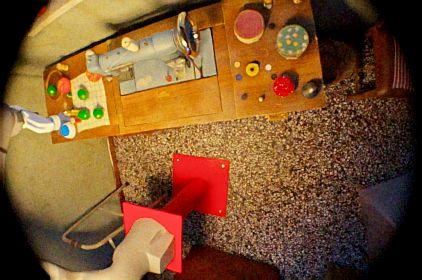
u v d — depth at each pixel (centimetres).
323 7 83.6
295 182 139.5
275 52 61.5
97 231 151.3
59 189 125.0
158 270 72.8
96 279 53.3
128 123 83.9
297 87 61.1
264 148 142.8
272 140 140.3
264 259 154.5
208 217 163.9
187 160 160.8
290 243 146.4
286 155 138.9
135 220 91.5
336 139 127.7
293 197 141.3
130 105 82.4
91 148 157.6
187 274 129.4
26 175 103.2
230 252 162.6
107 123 87.3
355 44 104.7
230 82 69.0
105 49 82.6
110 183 173.8
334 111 125.7
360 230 129.5
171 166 167.4
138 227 83.3
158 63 75.3
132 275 61.3
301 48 55.1
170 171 168.3
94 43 91.7
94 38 86.6
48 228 111.5
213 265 140.9
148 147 171.5
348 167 127.5
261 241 153.2
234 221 157.5
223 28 67.0
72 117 94.0
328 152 130.3
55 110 97.7
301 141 134.7
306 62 59.2
